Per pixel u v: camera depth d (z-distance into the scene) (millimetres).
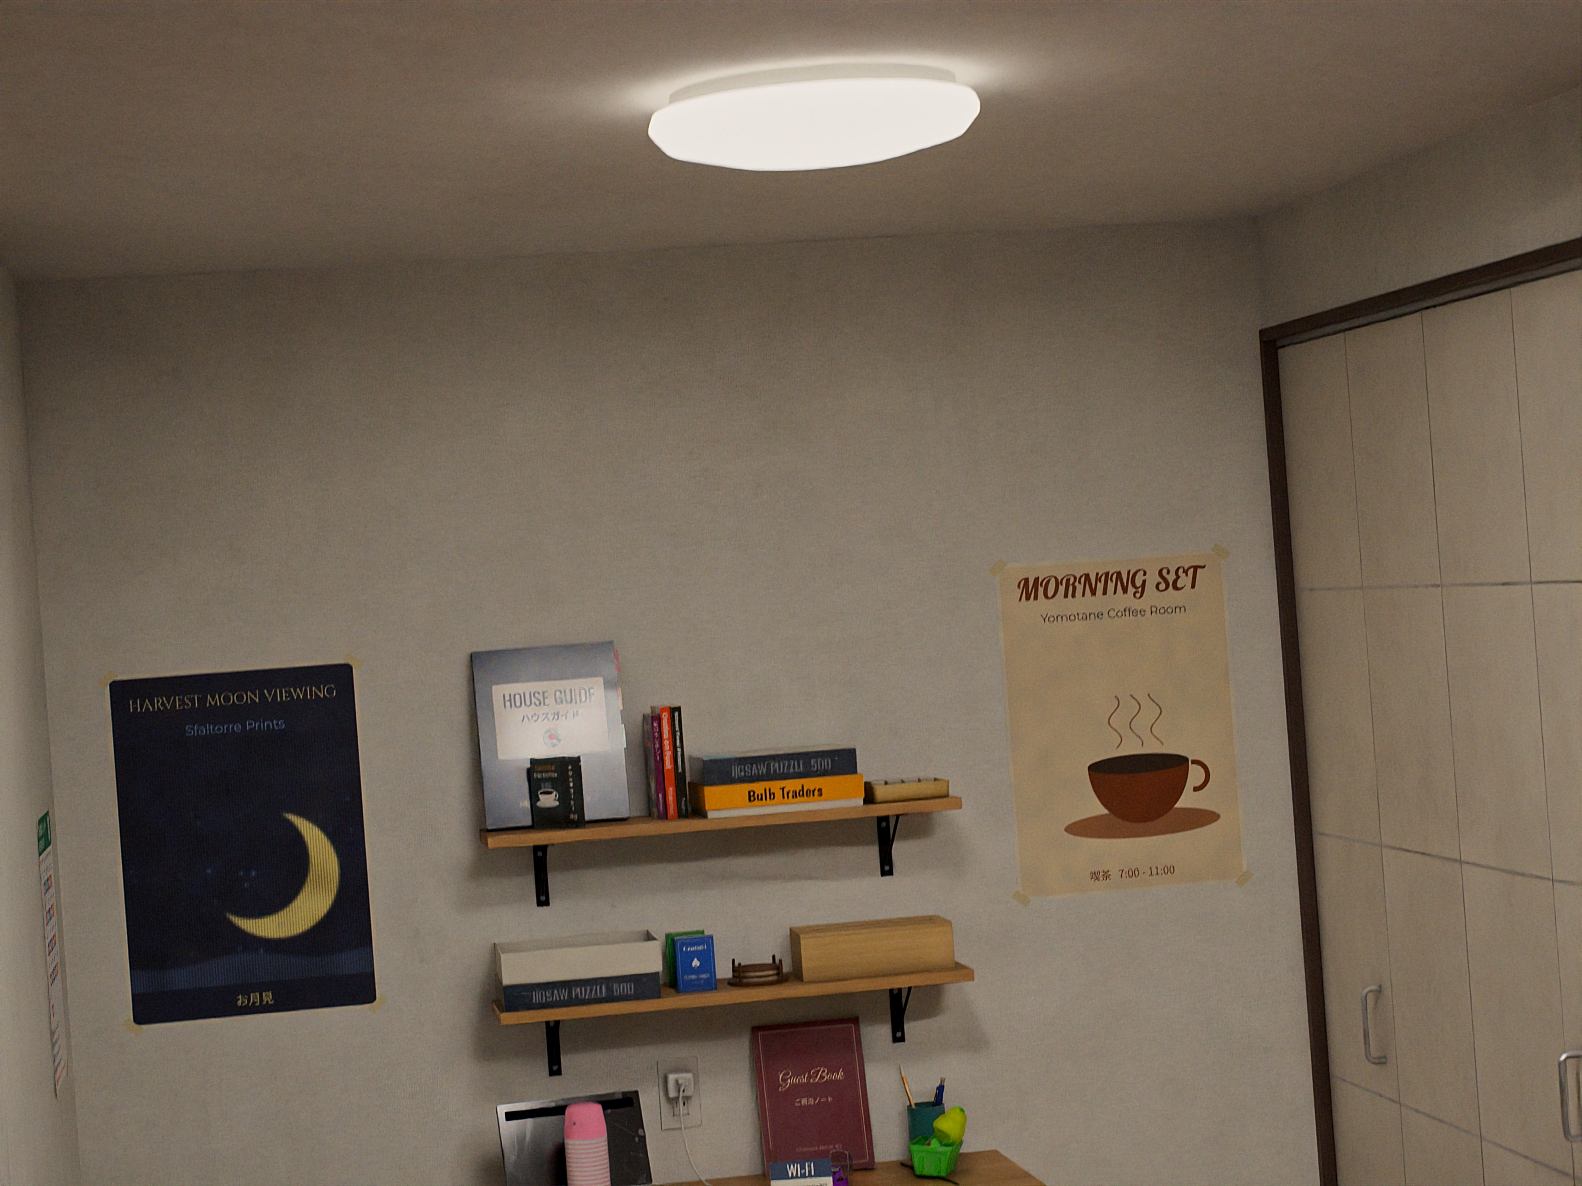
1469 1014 4885
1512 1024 4717
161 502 5261
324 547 5305
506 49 3347
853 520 5457
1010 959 5495
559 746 5298
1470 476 4727
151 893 5249
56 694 5229
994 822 5493
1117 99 4031
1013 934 5496
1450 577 4835
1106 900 5525
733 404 5425
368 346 5322
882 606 5464
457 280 5348
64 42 3128
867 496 5462
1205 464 5565
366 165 4139
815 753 5242
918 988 5467
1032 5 3310
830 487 5451
